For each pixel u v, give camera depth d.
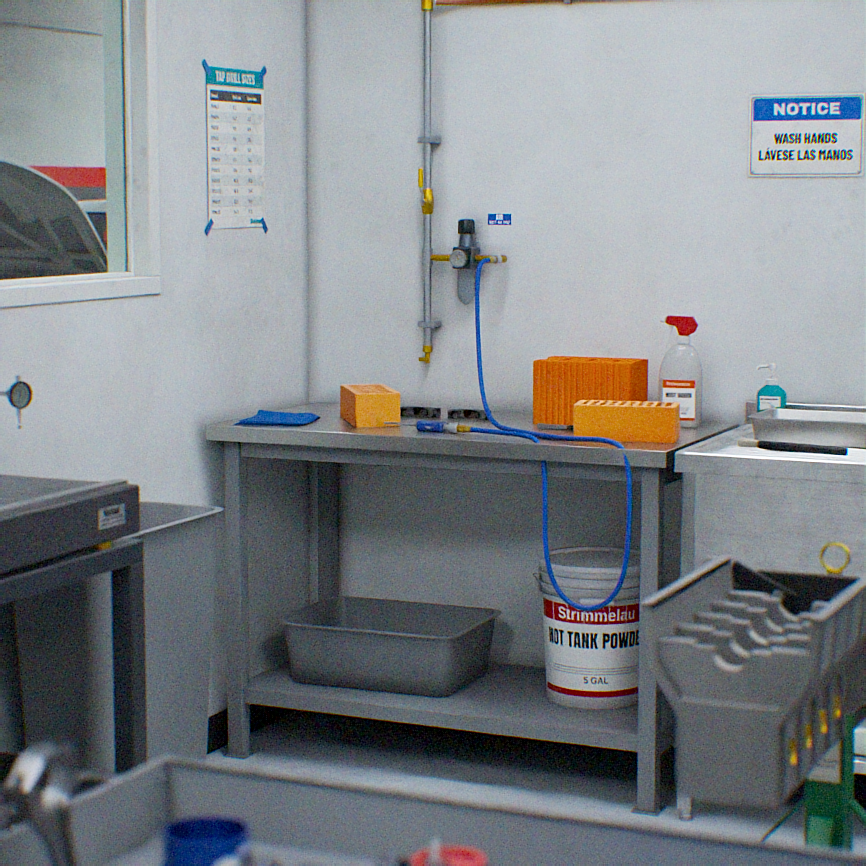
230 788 2.250
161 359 5.012
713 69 5.132
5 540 3.596
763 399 5.046
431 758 5.279
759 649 2.986
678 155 5.197
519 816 2.101
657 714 4.788
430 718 5.038
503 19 5.360
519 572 5.522
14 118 14.973
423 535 5.635
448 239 5.500
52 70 15.380
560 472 4.816
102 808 2.169
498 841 2.114
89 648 4.268
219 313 5.260
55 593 4.279
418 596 5.664
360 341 5.651
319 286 5.687
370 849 2.182
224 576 5.355
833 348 5.082
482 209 5.448
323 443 5.027
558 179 5.345
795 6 5.025
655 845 2.039
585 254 5.336
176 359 5.077
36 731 4.357
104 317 4.771
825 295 5.075
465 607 5.475
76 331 4.668
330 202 5.642
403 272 5.570
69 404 4.657
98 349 4.755
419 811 2.151
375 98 5.546
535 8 5.318
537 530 5.485
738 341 5.185
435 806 2.142
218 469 5.297
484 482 5.537
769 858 1.989
